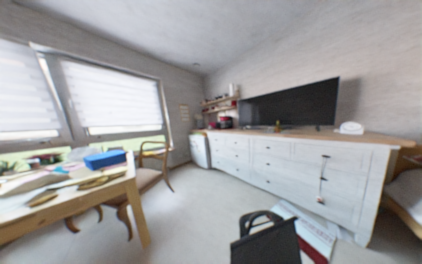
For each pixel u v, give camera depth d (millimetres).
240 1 809
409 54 630
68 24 917
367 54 733
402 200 549
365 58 742
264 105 1197
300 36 969
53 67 920
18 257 614
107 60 1107
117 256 597
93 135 1118
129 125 1319
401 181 594
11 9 739
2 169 768
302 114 956
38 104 793
